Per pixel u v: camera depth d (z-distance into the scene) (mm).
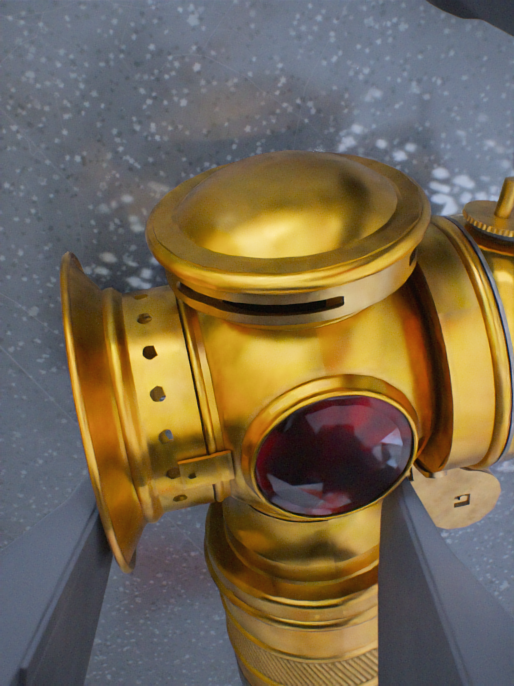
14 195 191
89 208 194
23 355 213
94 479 146
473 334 160
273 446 155
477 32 182
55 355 214
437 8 179
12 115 181
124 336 161
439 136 194
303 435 154
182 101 183
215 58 179
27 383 218
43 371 217
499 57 186
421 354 163
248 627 208
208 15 174
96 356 155
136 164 190
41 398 221
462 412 162
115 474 154
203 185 161
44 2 170
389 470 164
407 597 156
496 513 262
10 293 204
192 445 159
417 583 151
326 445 155
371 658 208
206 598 269
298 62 181
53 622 128
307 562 190
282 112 187
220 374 158
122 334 161
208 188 158
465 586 145
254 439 156
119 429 155
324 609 190
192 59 179
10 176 188
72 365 146
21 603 127
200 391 158
